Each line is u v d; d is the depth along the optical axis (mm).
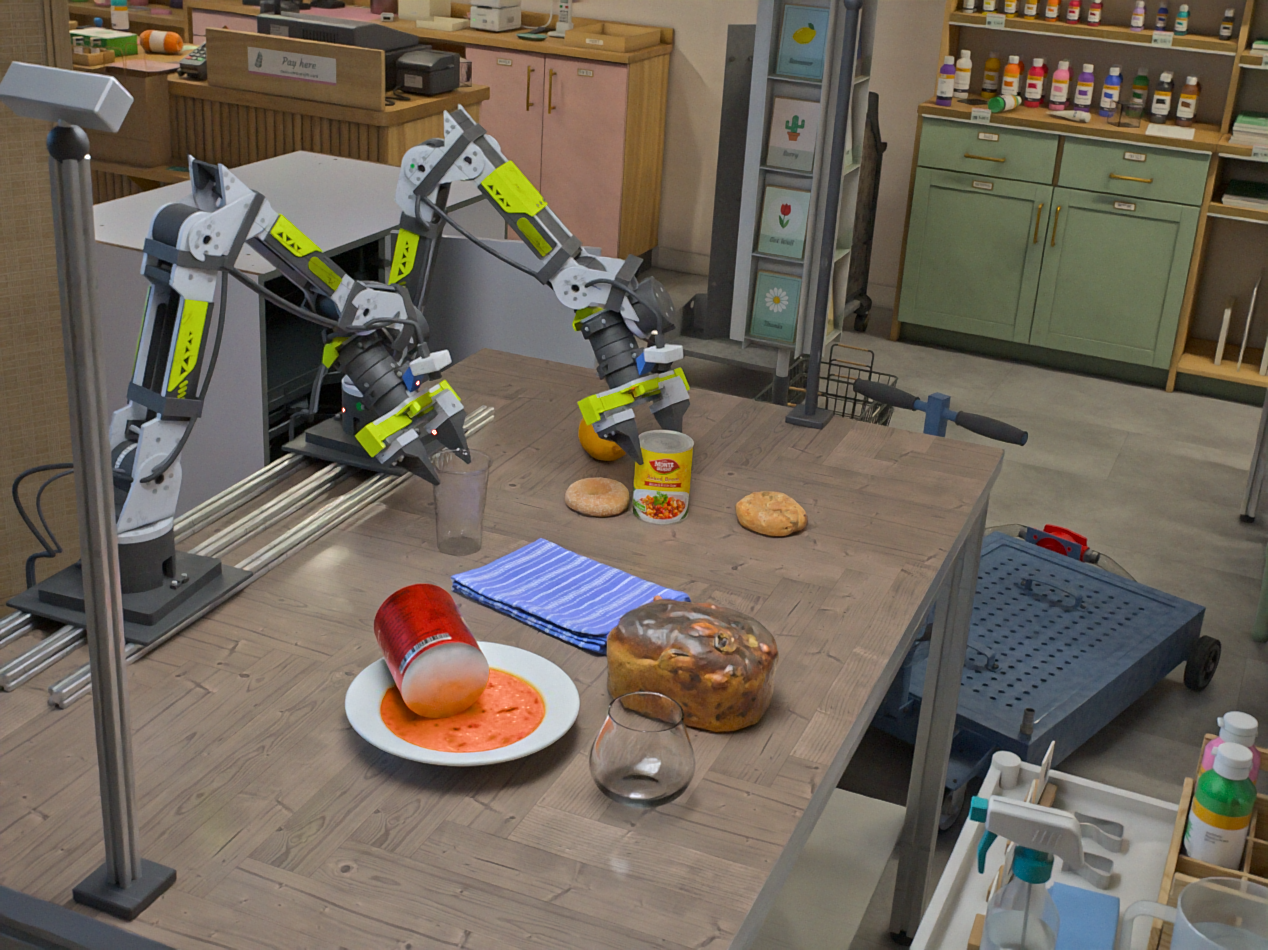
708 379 5261
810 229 3553
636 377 2034
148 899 1294
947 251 5560
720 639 1589
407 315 1905
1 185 3025
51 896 1301
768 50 3443
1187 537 4301
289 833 1398
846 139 3489
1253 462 4359
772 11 3411
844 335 5800
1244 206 5149
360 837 1399
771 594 1883
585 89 5950
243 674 1642
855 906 2381
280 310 3824
